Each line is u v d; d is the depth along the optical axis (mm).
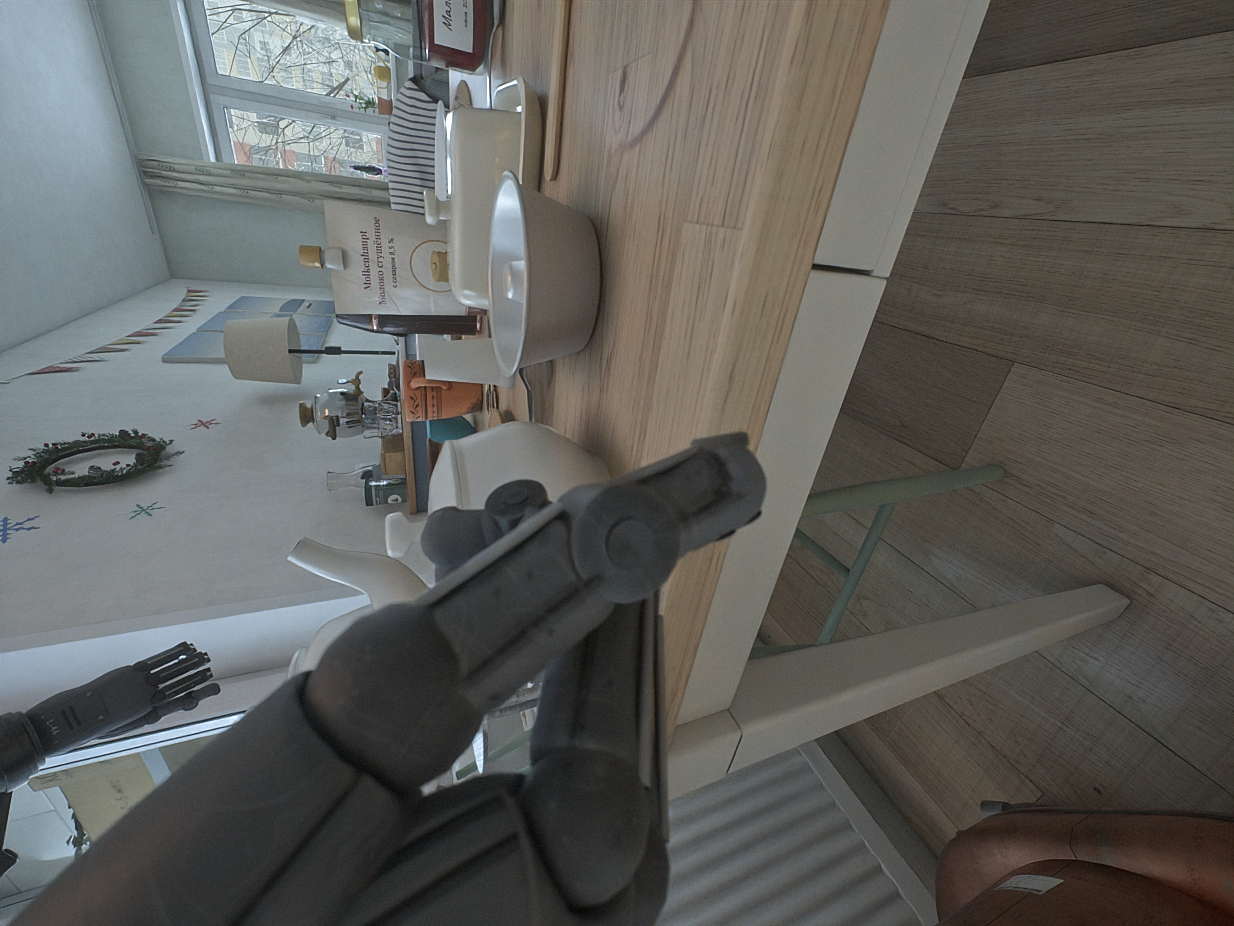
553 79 265
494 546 57
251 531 1425
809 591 1118
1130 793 625
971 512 782
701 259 156
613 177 214
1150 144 572
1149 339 583
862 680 415
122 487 1529
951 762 837
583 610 53
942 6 173
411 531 223
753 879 741
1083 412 644
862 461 965
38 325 2565
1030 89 675
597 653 62
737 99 135
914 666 440
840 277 214
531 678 54
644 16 180
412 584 321
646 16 179
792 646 819
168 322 3042
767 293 145
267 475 1692
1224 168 522
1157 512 586
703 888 719
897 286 874
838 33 118
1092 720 656
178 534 1375
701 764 349
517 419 436
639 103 188
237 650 1197
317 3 3585
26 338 2478
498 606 52
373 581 309
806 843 792
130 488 1530
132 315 3072
